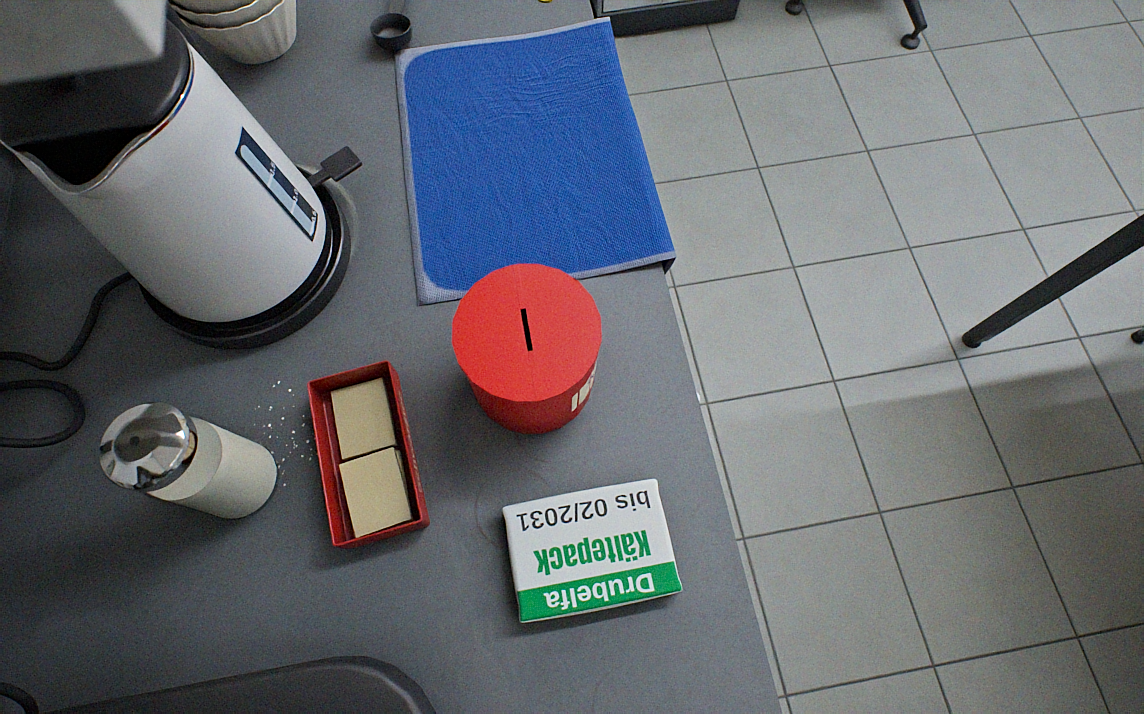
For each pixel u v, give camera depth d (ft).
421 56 2.159
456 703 1.471
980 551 4.369
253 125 1.484
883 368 4.849
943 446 4.630
